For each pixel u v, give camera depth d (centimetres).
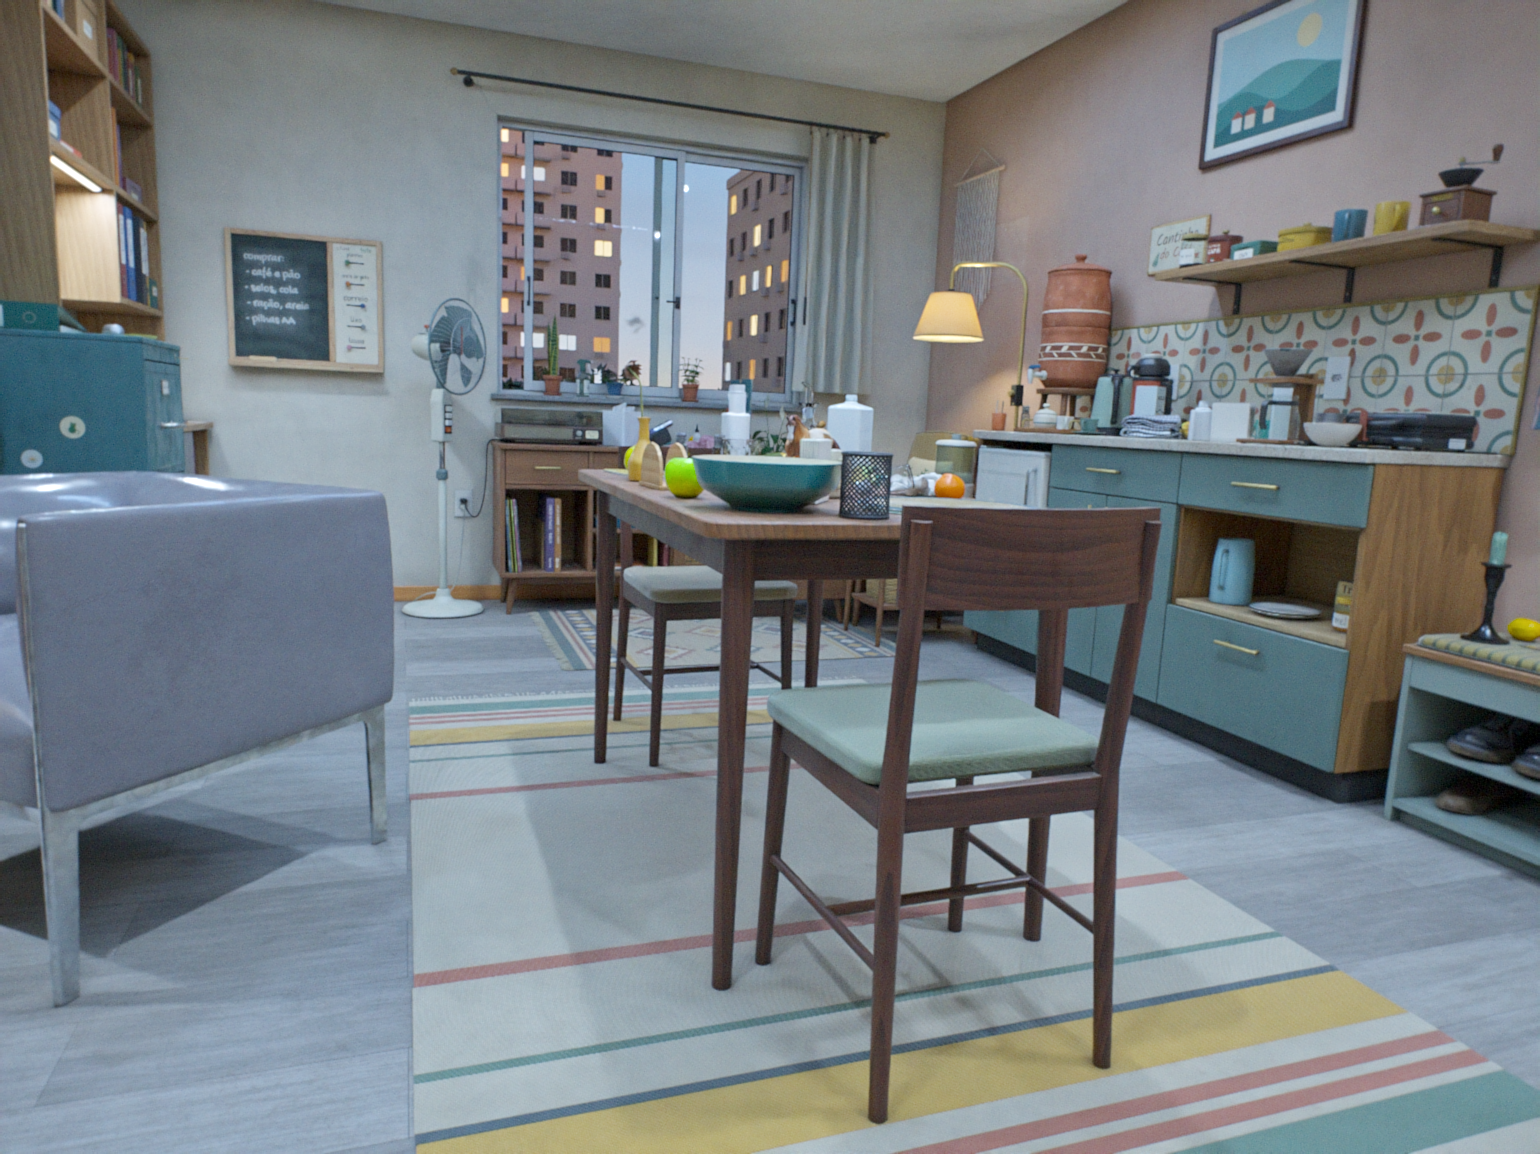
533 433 432.3
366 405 447.1
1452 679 230.6
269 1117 128.8
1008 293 463.9
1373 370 288.8
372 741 205.1
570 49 451.3
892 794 128.0
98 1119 127.2
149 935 170.7
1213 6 344.8
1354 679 248.9
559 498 443.9
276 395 434.6
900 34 422.4
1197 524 301.8
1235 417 296.1
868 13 402.1
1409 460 242.5
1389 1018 161.0
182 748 162.8
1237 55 333.6
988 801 134.4
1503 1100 141.9
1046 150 435.1
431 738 275.6
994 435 388.2
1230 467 279.5
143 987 155.7
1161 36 368.5
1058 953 176.6
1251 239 330.8
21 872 190.8
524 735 281.4
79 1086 133.1
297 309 431.3
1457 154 265.9
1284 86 316.0
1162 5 367.8
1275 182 321.4
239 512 168.9
